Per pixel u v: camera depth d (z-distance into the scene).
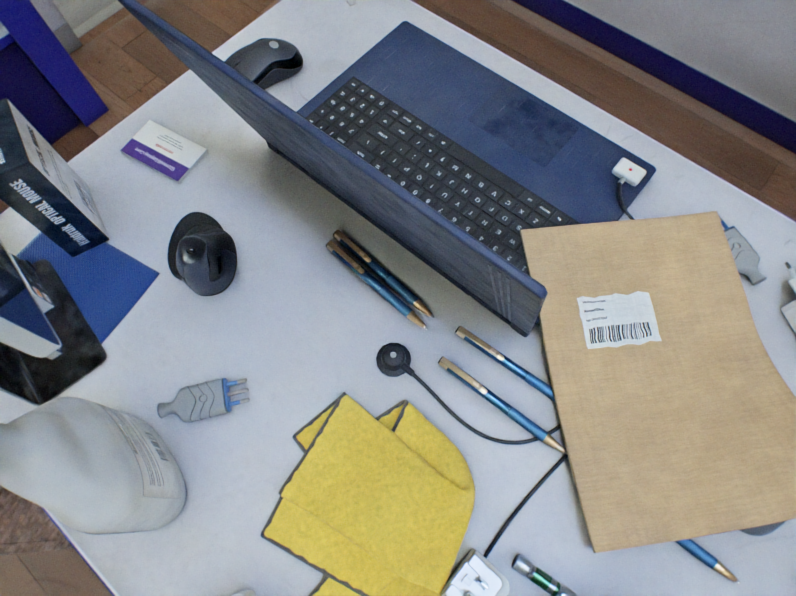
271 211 0.571
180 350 0.509
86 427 0.358
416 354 0.503
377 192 0.328
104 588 1.128
